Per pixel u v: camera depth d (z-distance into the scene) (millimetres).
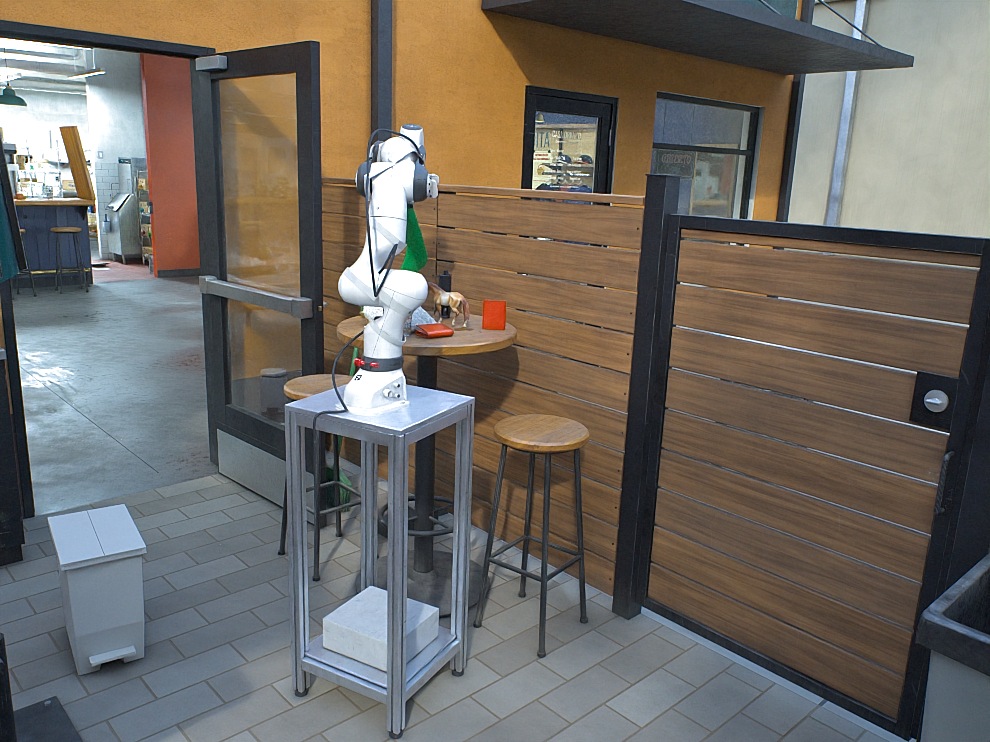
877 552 2308
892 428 2229
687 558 2806
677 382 2736
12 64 11628
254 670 2631
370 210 2245
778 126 7369
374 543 2729
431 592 3091
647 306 2749
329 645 2497
